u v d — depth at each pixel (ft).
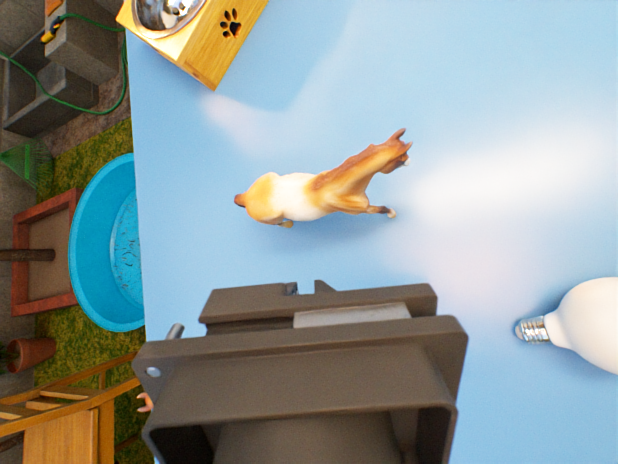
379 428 0.253
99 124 6.170
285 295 0.361
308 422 0.232
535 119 0.997
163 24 1.662
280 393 0.248
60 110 6.272
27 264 6.295
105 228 5.421
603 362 0.721
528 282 0.958
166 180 1.708
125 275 5.318
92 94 6.162
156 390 0.308
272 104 1.454
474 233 1.036
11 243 6.315
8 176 6.521
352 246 1.212
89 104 6.237
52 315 6.139
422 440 0.326
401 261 1.127
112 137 5.930
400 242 1.136
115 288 5.232
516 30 1.048
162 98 1.799
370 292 0.338
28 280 6.241
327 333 0.288
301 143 1.363
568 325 0.778
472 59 1.098
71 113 6.422
